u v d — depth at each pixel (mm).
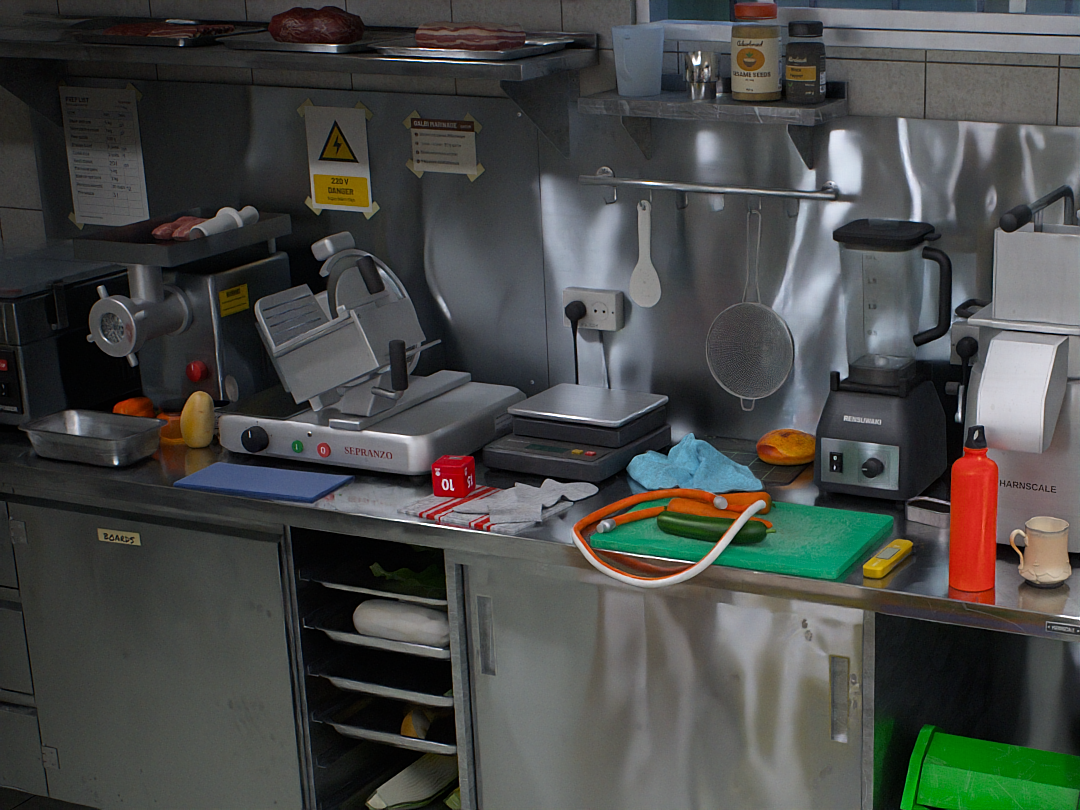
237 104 4158
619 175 3862
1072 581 3172
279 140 4145
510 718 3579
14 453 3859
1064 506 3235
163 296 3915
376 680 3815
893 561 3221
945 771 3353
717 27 3721
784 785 3368
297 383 3675
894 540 3304
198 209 4195
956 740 3392
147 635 3831
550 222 3954
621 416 3728
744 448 3878
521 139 3921
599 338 3994
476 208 4011
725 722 3375
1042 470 3230
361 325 3554
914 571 3218
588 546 3318
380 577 3740
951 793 3342
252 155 4184
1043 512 3251
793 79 3541
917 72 3575
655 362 3961
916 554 3295
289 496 3587
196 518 3720
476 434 3795
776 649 3290
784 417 3886
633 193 3862
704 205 3811
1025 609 3057
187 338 3993
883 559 3216
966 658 3725
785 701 3315
